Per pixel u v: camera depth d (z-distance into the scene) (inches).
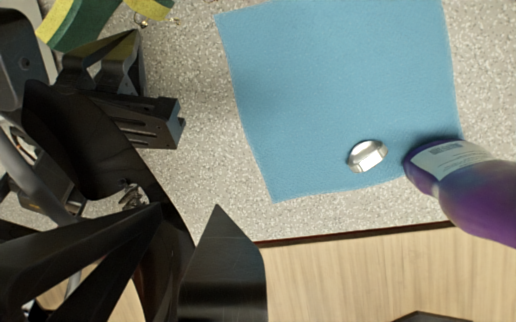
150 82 14.96
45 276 3.10
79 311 3.97
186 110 15.09
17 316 2.78
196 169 15.84
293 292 18.05
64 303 4.07
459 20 12.44
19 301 2.80
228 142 15.23
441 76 13.00
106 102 8.09
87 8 12.36
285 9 13.16
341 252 16.95
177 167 15.96
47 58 14.32
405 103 13.52
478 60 12.73
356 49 13.23
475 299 16.61
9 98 5.81
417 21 12.57
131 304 20.02
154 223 5.45
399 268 16.73
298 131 14.52
